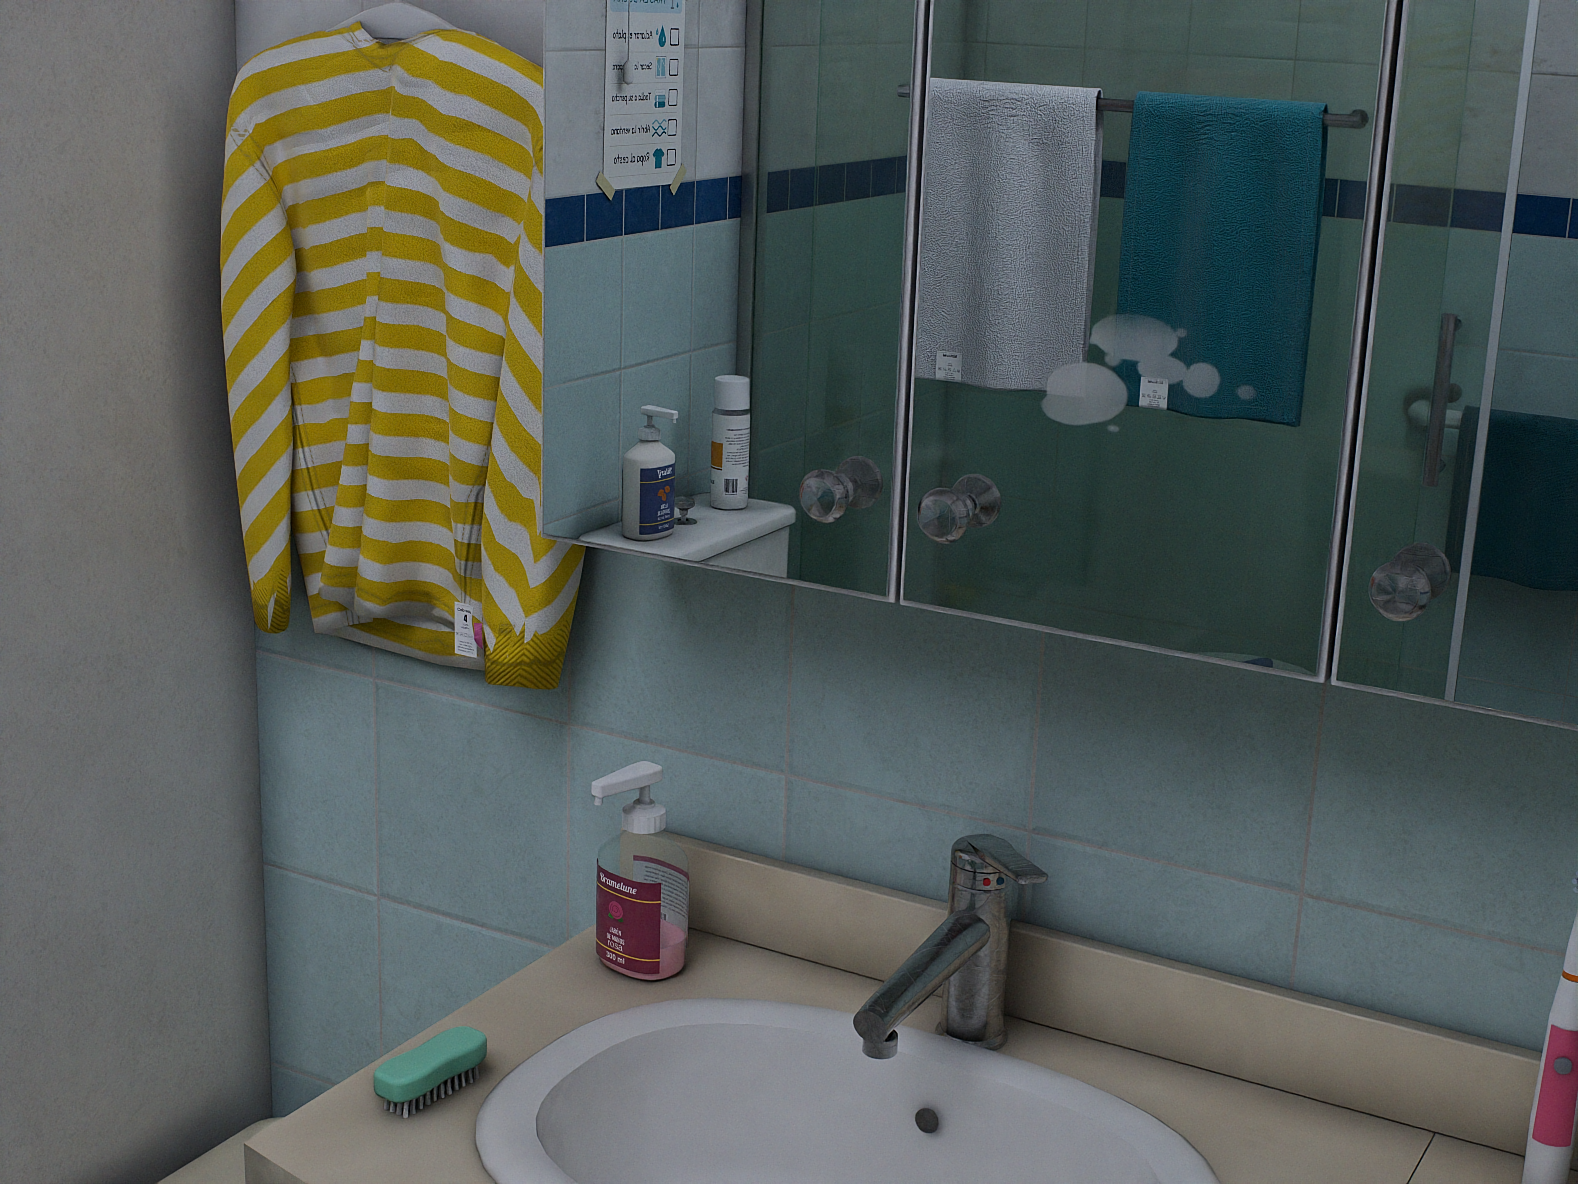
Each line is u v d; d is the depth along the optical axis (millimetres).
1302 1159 1401
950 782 1578
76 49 1607
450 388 1638
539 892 1794
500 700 1768
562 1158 1456
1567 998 1308
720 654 1652
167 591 1784
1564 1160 1333
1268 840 1467
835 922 1636
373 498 1698
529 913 1805
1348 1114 1459
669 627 1670
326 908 1920
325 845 1903
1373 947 1447
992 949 1508
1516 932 1397
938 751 1578
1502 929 1401
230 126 1686
